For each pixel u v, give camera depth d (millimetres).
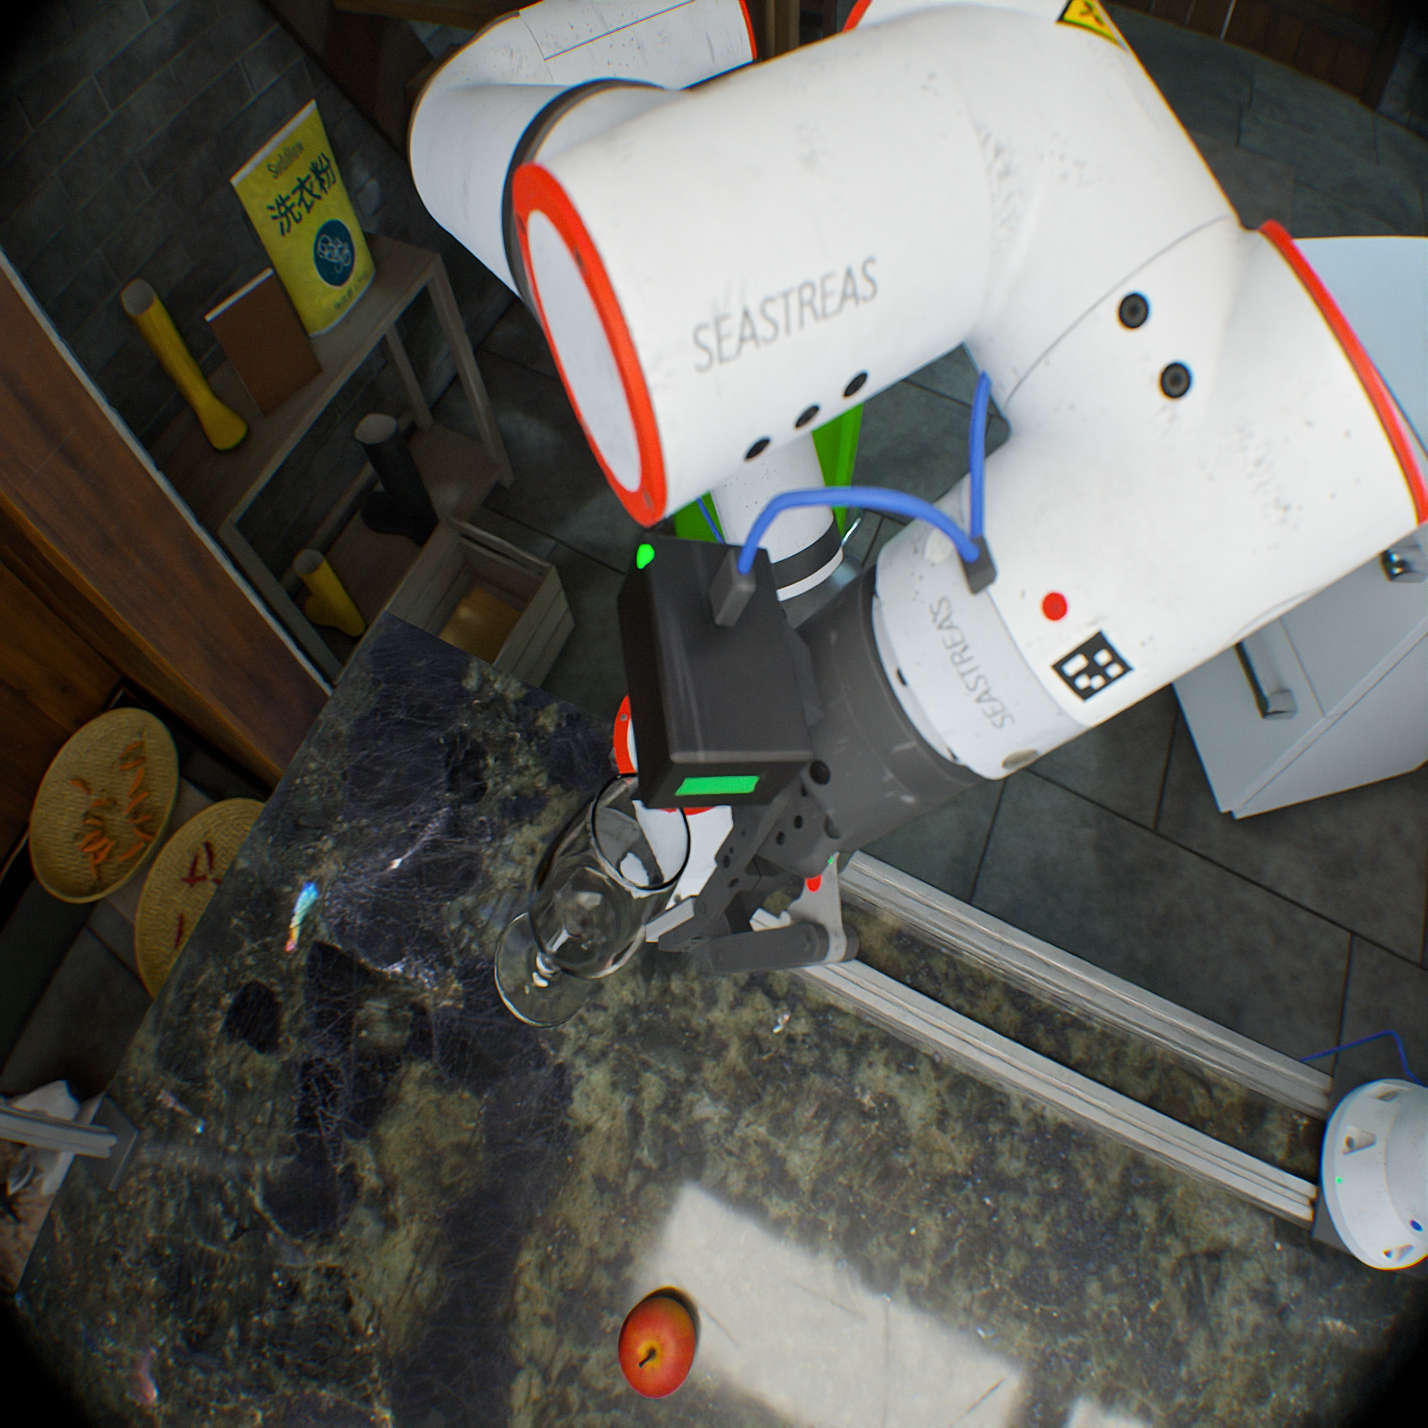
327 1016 785
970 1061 717
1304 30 2846
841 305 180
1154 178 184
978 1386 626
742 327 171
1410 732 1435
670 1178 711
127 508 716
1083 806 1714
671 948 347
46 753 1514
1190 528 187
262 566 1483
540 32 453
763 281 170
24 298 562
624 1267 682
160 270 1434
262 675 950
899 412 2218
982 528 220
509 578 1936
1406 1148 553
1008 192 188
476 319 2377
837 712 259
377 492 2032
